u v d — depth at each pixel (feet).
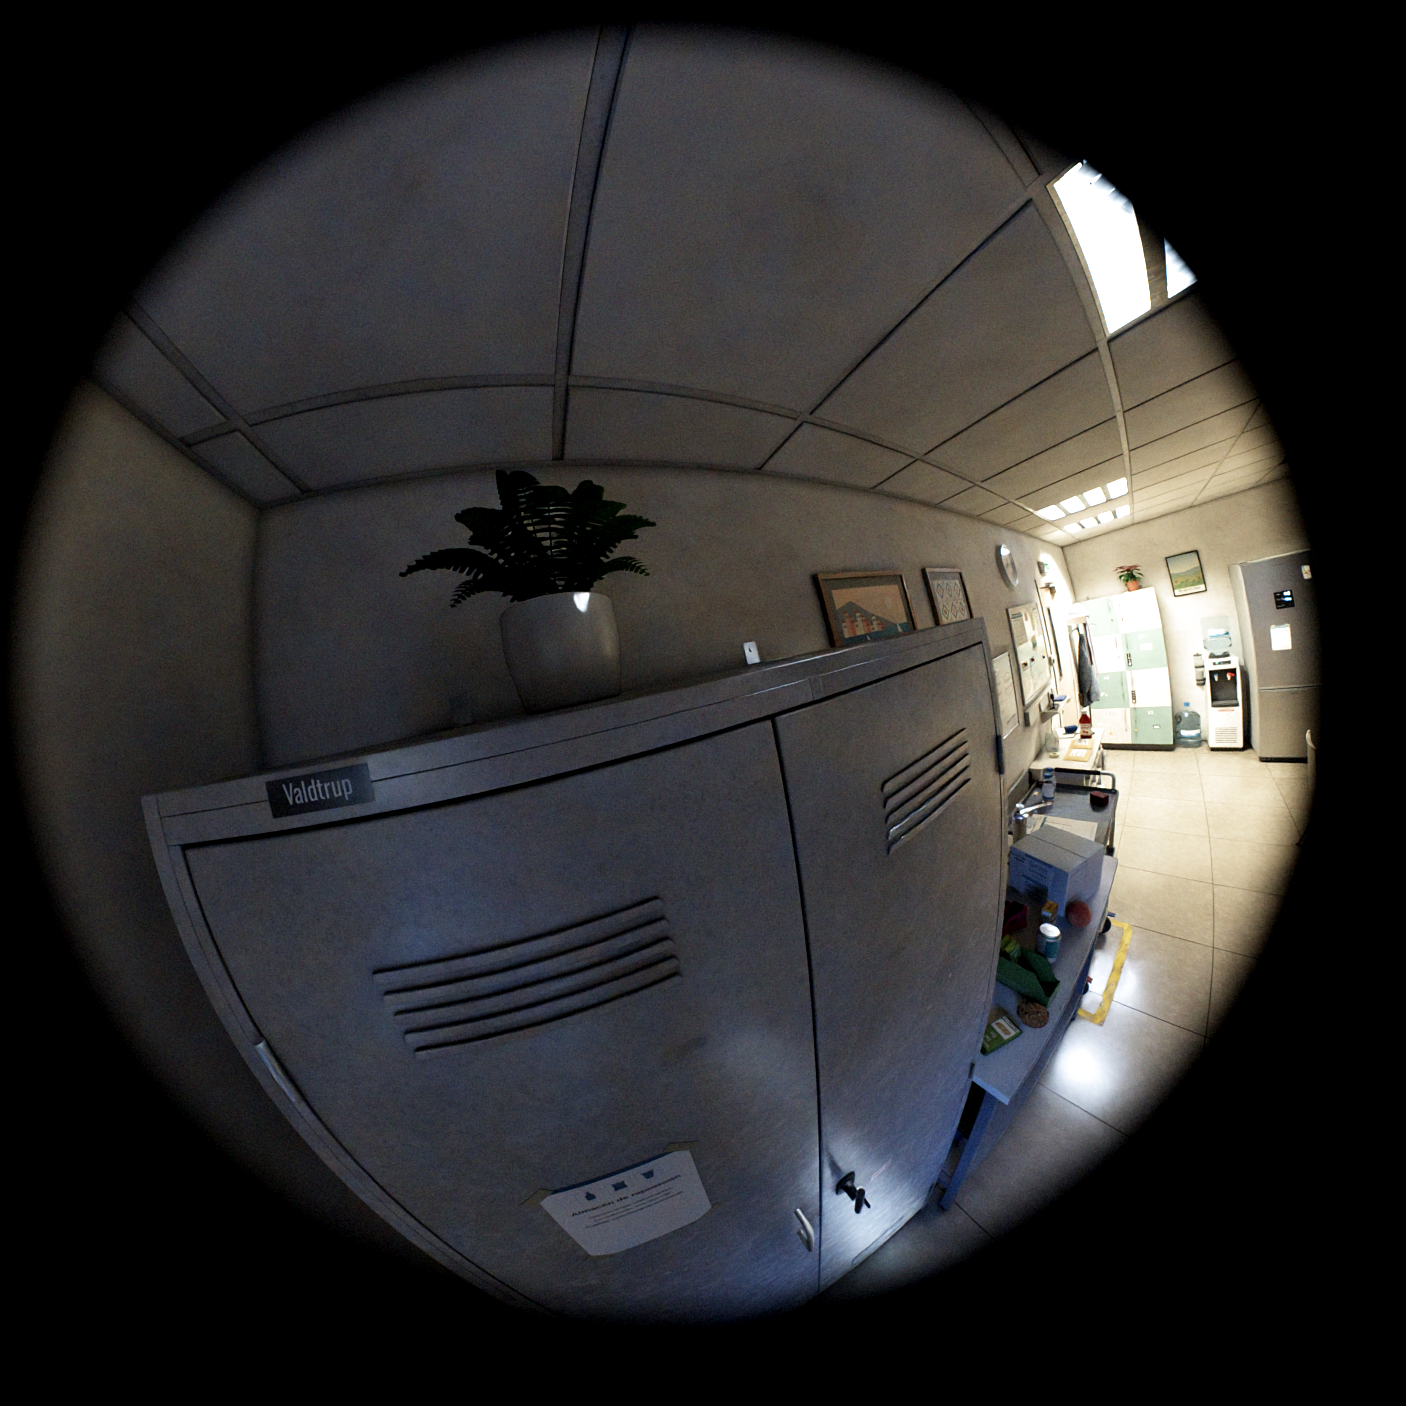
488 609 2.048
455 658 1.948
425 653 1.887
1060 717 5.845
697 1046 0.591
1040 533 6.372
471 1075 0.426
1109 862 2.046
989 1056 1.184
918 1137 0.878
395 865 0.466
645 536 2.481
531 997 0.503
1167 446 1.872
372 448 1.545
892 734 0.894
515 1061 0.463
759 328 1.382
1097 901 1.769
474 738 0.543
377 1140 0.307
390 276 0.715
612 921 0.569
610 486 2.434
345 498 1.762
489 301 0.987
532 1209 0.360
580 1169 0.434
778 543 2.926
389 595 1.837
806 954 0.717
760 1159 0.586
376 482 1.825
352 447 1.467
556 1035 0.502
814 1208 0.614
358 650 1.739
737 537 2.773
